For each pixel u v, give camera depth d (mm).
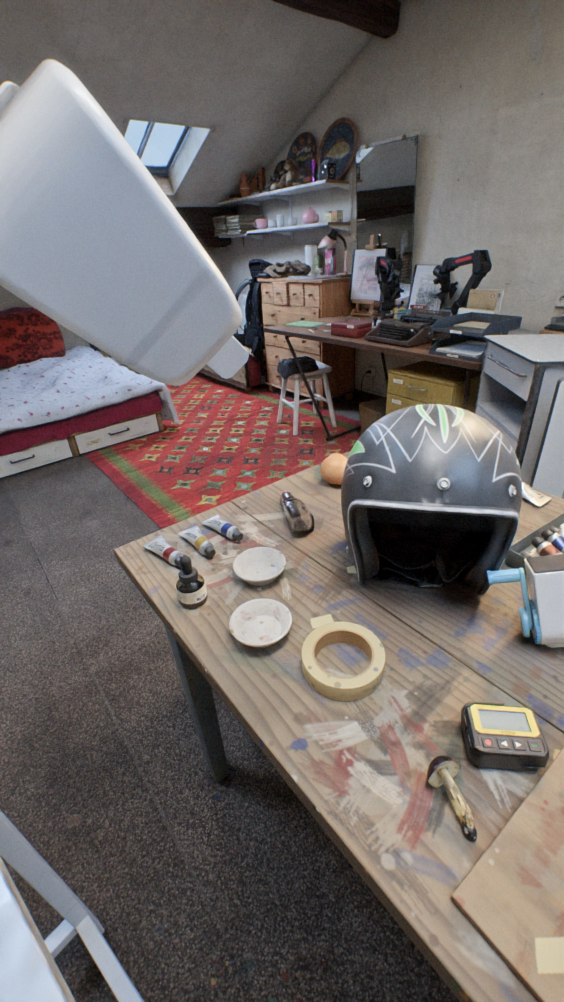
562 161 2092
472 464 487
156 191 105
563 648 534
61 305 111
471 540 656
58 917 876
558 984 279
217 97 2695
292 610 617
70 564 1944
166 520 2226
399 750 436
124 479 2656
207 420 3511
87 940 749
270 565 699
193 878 931
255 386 4327
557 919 309
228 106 2803
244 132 3110
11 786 1113
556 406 1284
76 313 113
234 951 823
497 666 518
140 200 104
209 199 3861
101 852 979
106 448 3102
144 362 129
